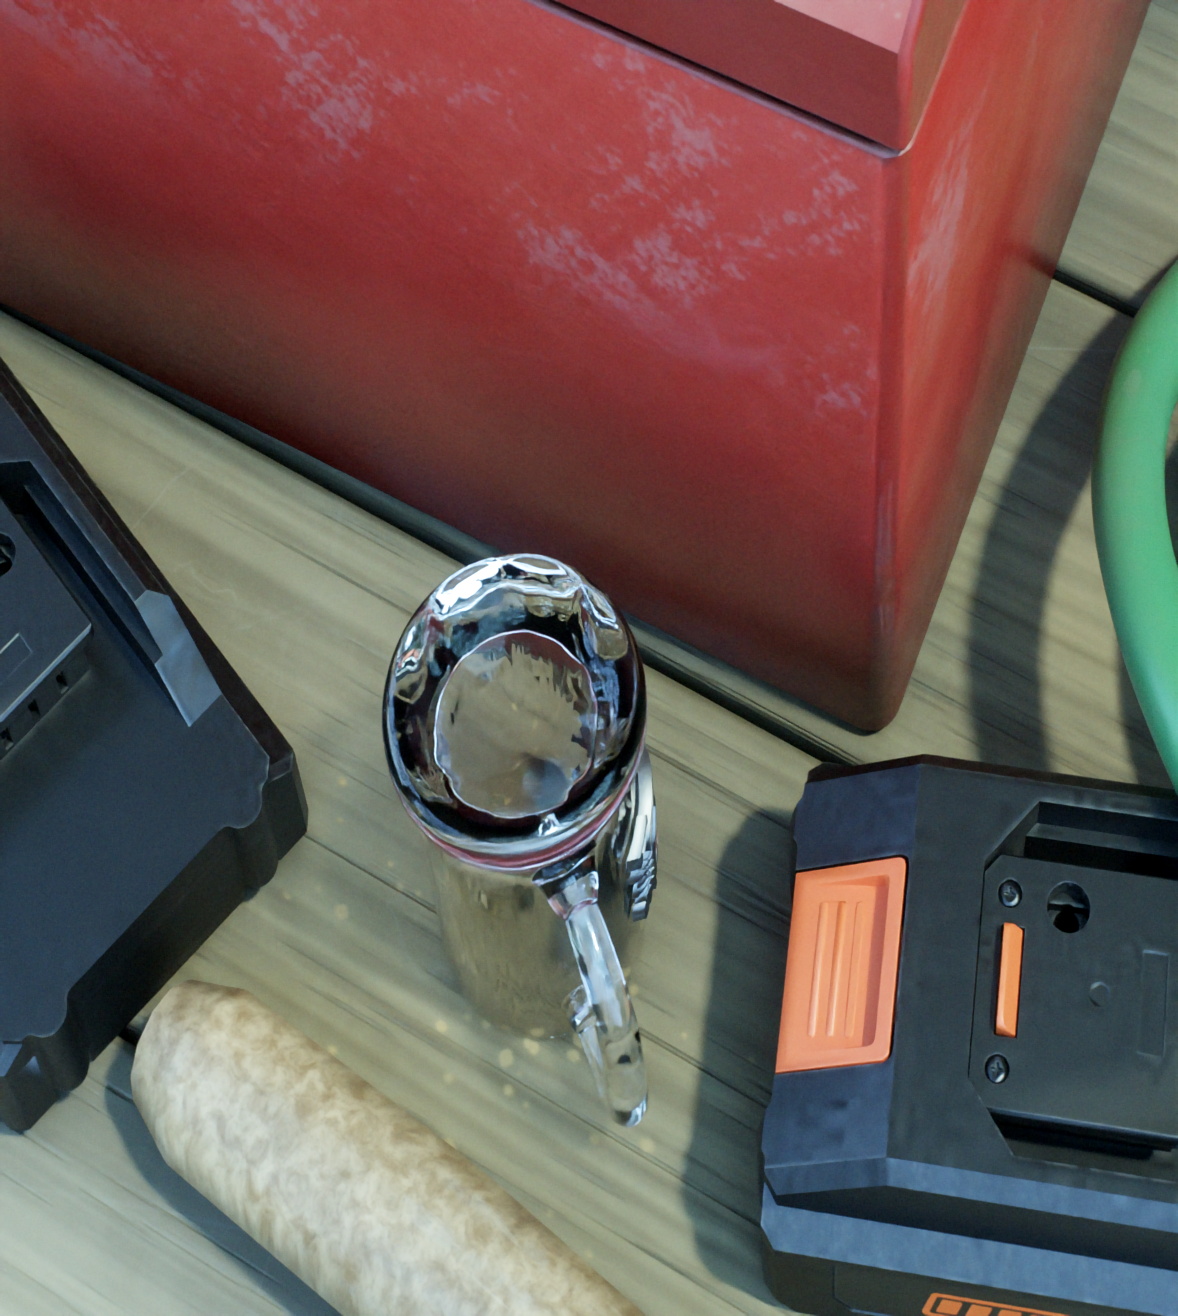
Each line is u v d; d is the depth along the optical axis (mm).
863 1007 536
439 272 554
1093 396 624
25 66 576
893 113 458
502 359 565
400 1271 528
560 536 601
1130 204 642
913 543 561
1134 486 560
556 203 520
